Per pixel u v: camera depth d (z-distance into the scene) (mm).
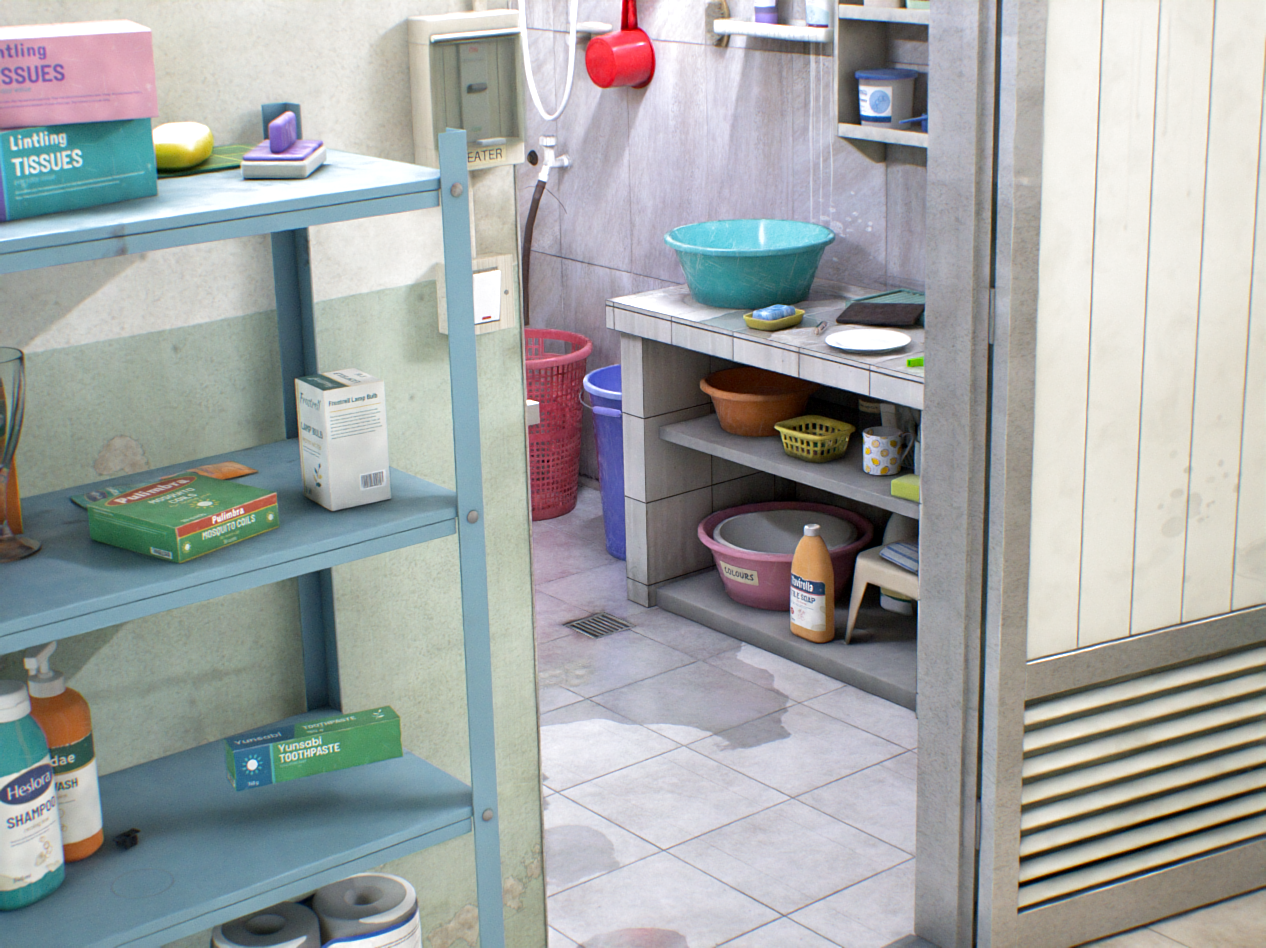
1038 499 3048
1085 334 3010
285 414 2253
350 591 2378
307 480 2044
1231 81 3017
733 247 4786
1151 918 3371
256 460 2184
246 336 2223
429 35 2240
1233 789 3391
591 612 4813
